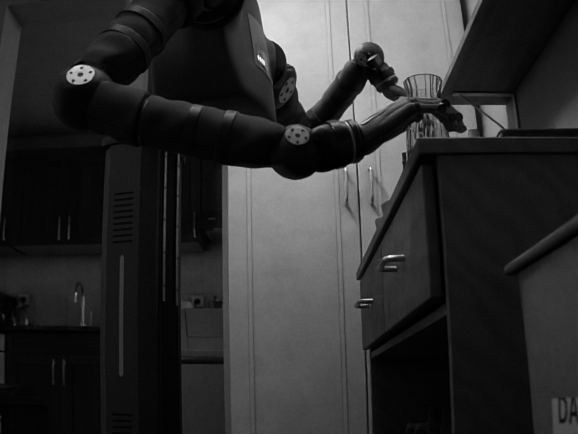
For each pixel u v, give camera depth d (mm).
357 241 2086
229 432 2405
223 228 2582
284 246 2084
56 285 5105
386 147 2156
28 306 5066
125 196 1278
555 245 600
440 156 906
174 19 1088
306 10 2273
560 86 1503
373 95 2195
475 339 849
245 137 932
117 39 1006
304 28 2257
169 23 1081
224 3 1205
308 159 932
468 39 1554
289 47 2240
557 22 1464
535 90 1673
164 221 1301
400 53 2234
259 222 2101
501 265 871
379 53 1680
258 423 1960
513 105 1841
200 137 935
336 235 2091
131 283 1235
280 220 2102
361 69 1711
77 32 3895
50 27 3812
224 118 937
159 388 1215
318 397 1977
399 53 2234
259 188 2126
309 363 2001
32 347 4417
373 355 1719
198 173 4959
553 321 613
